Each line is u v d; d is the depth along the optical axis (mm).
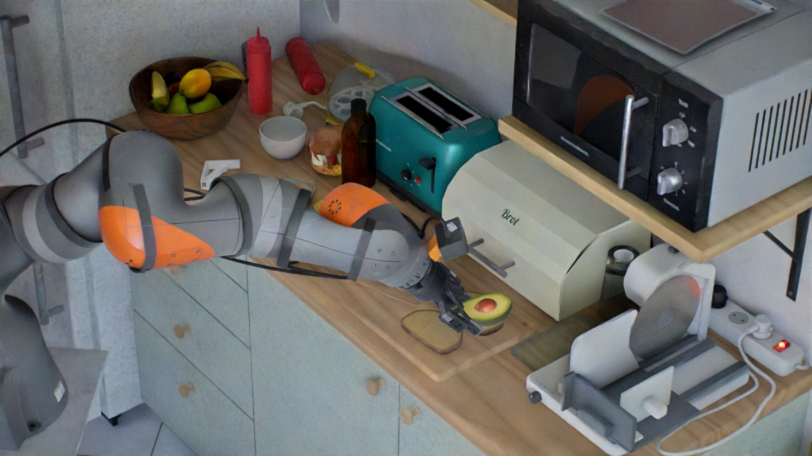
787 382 3280
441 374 3257
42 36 3787
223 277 3809
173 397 4257
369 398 3487
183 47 4042
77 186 2980
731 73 2812
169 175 2917
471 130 3600
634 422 3014
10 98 3862
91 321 4270
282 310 3646
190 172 3795
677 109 2804
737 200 2912
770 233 3136
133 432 4476
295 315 3609
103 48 3902
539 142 3119
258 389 3870
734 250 3381
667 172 2849
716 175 2841
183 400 4216
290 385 3740
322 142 3749
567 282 3359
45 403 3348
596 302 3461
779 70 2822
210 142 3889
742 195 2915
